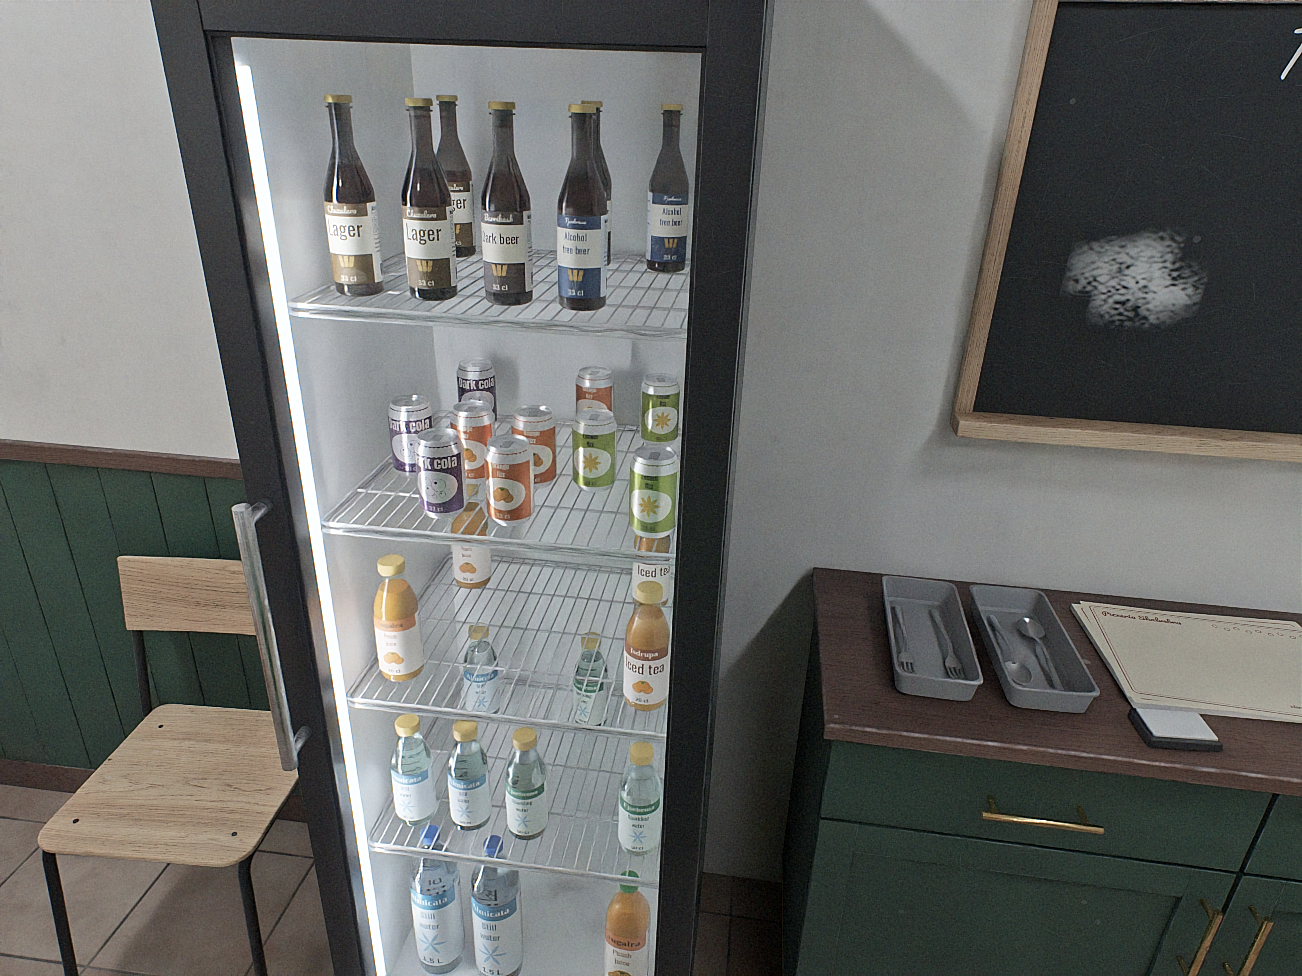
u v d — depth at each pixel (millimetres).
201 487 1804
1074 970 1439
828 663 1397
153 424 1767
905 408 1538
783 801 1963
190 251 1598
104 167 1553
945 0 1272
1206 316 1392
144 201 1570
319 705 1213
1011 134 1311
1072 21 1249
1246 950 1359
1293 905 1309
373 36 833
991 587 1545
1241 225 1330
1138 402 1463
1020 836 1326
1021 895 1386
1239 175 1303
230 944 1884
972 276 1429
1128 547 1592
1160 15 1233
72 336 1707
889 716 1283
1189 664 1410
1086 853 1326
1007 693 1318
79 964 1837
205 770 1724
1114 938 1397
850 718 1276
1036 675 1382
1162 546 1582
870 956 1492
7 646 2073
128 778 1700
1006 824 1320
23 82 1509
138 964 1838
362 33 832
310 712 1216
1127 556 1599
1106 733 1265
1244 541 1557
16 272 1665
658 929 1312
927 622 1511
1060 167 1330
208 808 1636
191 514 1837
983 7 1270
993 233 1373
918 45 1301
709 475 978
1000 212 1358
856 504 1629
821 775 1377
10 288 1681
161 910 1956
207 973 1823
